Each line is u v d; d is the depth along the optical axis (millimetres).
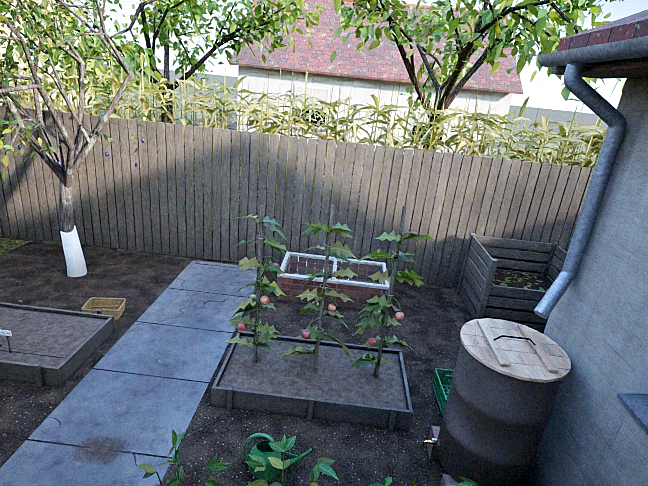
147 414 3085
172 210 5462
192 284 5034
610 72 2048
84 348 3514
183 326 4190
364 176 5146
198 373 3558
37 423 2915
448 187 5126
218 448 2865
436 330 4583
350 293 4796
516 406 2243
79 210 5546
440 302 5216
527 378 2159
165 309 4453
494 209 5183
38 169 5388
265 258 5614
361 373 3527
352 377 3467
